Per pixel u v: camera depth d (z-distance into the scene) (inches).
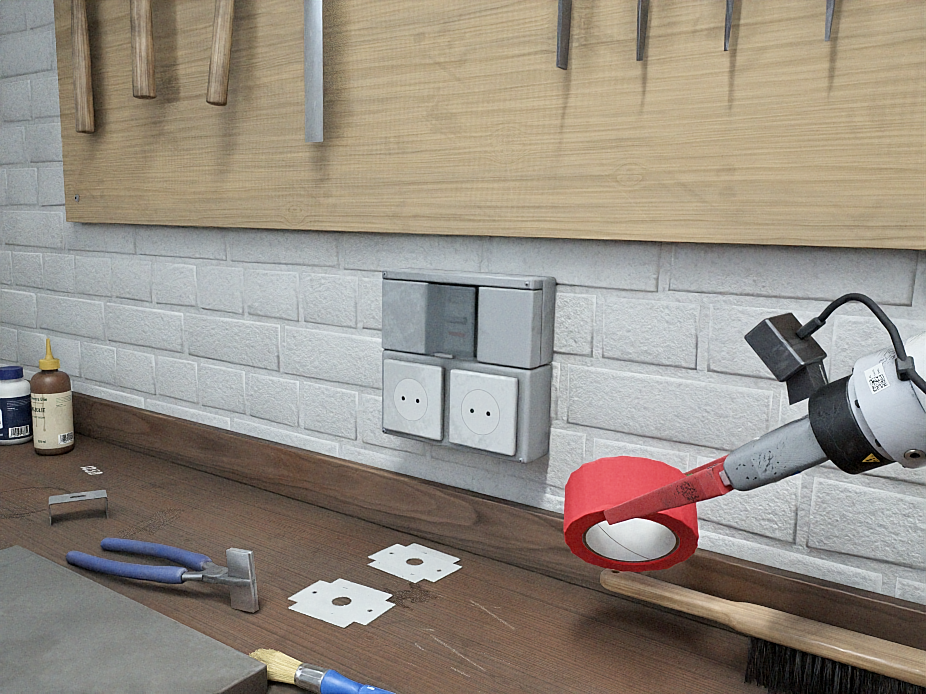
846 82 25.78
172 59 44.87
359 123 37.63
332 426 42.36
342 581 33.44
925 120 24.67
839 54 25.80
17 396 51.76
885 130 25.32
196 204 45.17
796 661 25.67
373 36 36.55
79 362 56.03
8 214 59.17
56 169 54.76
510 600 32.16
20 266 59.05
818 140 26.45
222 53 40.04
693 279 30.35
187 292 48.11
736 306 29.63
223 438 46.02
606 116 30.58
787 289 28.42
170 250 48.54
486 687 26.09
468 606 31.58
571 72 31.19
